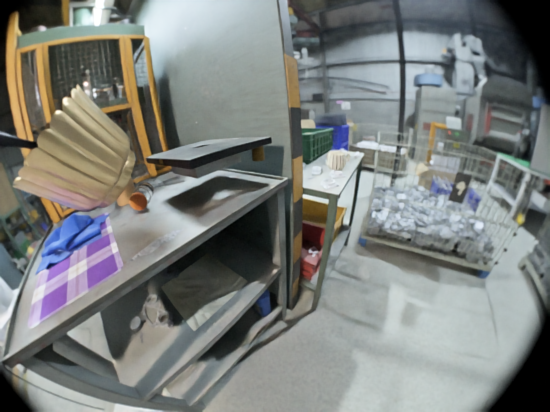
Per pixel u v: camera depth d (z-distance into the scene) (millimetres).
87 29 319
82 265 219
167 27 558
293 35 3092
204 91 595
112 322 393
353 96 4749
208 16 412
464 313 510
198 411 393
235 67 460
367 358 554
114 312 430
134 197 394
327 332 738
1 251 593
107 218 393
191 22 466
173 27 535
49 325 103
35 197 2044
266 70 405
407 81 3415
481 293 538
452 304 600
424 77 2359
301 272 858
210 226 302
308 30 3737
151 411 362
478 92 1402
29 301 120
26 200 1887
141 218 378
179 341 371
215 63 499
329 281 1049
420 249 957
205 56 510
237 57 437
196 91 625
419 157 3123
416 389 326
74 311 128
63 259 226
